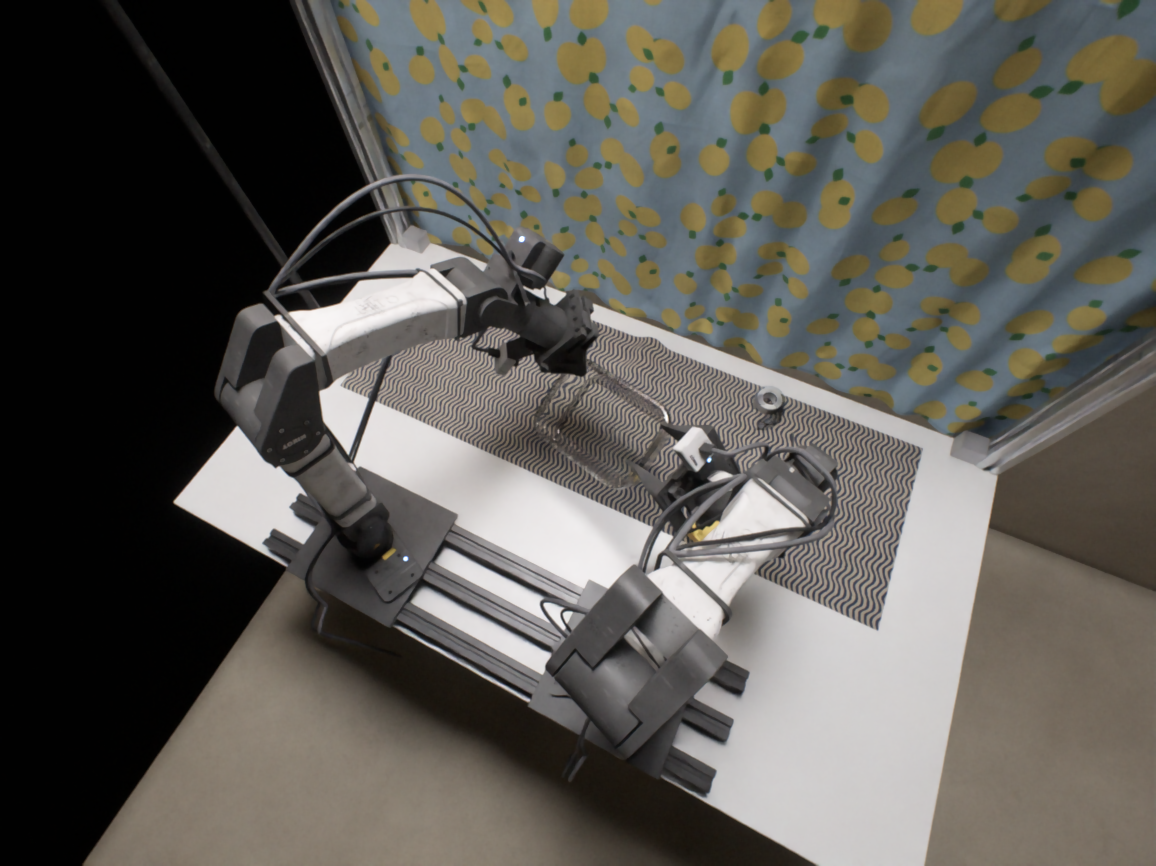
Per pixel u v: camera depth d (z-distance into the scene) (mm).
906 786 748
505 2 707
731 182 764
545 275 681
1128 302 653
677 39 645
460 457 978
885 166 653
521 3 704
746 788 752
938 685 800
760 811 740
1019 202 625
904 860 713
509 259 630
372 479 925
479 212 559
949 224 686
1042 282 687
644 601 392
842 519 909
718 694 803
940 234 702
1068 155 569
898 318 830
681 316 1032
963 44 531
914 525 903
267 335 507
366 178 1053
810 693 800
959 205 663
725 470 687
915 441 967
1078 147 559
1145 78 497
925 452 958
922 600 852
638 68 696
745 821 736
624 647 433
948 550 884
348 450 991
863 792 746
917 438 970
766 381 1028
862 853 718
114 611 1210
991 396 859
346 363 542
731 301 948
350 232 1425
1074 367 771
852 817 735
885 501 921
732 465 719
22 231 813
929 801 740
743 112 676
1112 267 644
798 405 1003
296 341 498
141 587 1252
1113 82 508
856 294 838
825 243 776
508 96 819
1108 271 649
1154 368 669
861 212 712
